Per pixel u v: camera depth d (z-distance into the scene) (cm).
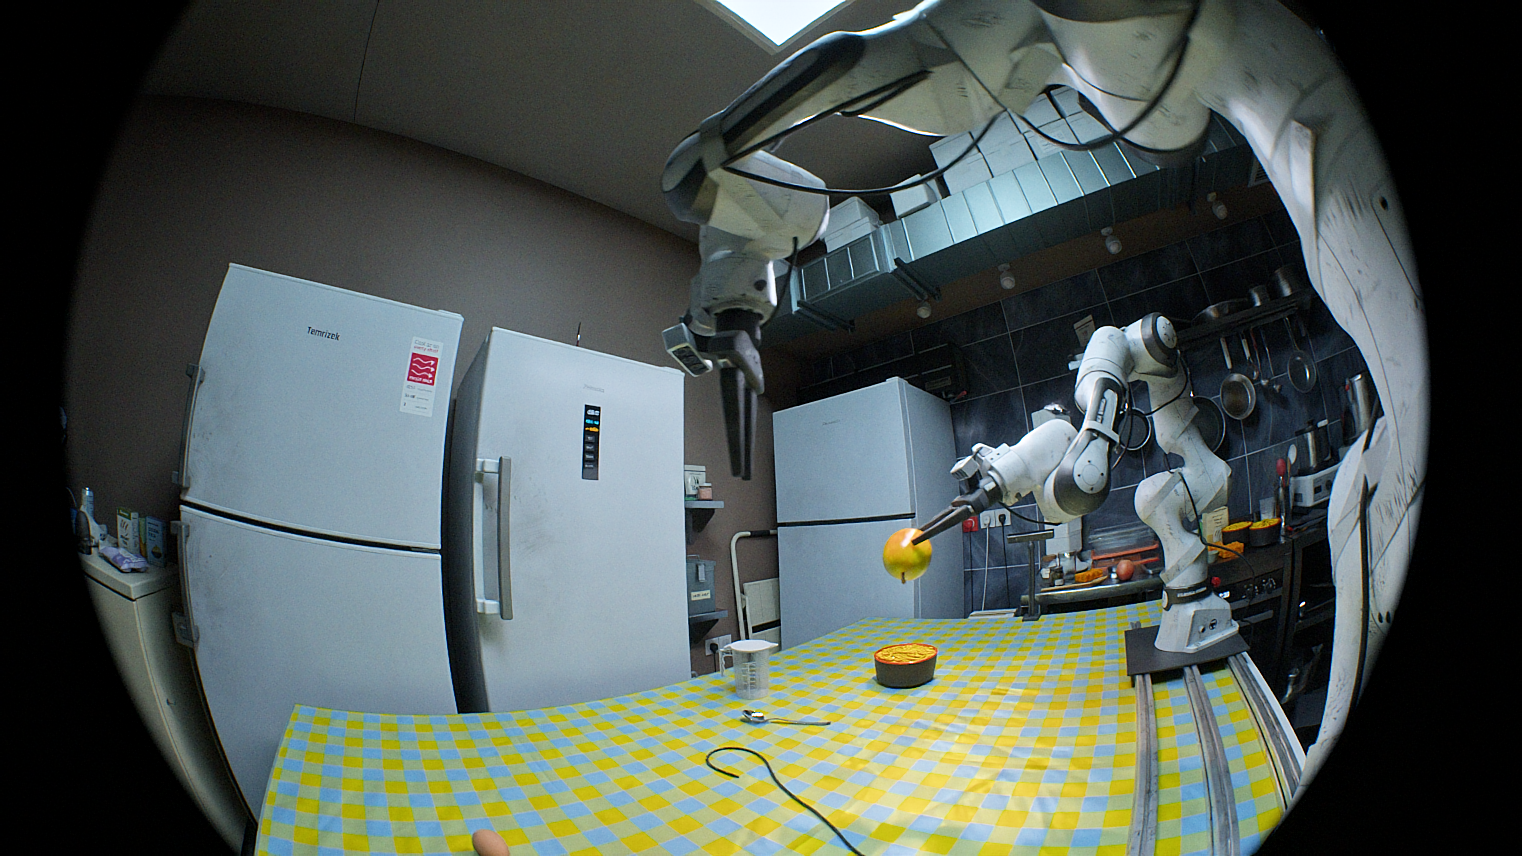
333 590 53.1
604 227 207.3
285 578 45.1
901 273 167.6
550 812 35.3
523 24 100.1
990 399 210.2
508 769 43.8
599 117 152.9
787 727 69.3
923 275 168.7
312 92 83.0
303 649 42.7
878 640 125.0
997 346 211.0
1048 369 187.7
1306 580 44.9
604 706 77.3
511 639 79.7
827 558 189.7
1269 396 89.5
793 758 56.4
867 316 236.1
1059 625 96.2
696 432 221.4
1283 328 82.4
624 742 61.2
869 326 248.9
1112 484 153.0
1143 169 88.5
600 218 206.5
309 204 98.8
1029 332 197.7
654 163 184.7
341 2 53.7
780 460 221.2
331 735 30.5
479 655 74.6
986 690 69.8
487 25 95.4
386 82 100.4
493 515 85.7
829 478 197.6
